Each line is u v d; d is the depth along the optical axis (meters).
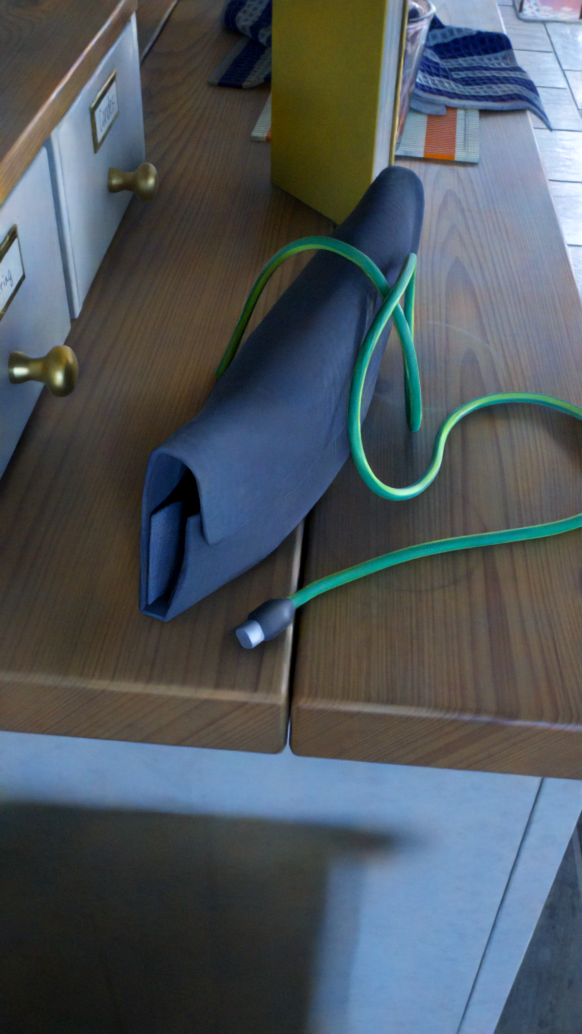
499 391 0.483
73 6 0.543
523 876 0.439
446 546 0.392
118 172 0.554
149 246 0.579
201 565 0.343
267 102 0.755
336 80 0.561
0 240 0.390
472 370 0.496
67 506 0.406
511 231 0.615
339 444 0.407
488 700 0.341
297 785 0.405
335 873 0.449
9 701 0.348
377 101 0.540
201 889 0.467
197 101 0.759
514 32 4.047
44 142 0.435
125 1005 0.560
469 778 0.393
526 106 0.777
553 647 0.361
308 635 0.360
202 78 0.798
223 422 0.319
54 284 0.466
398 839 0.426
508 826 0.414
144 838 0.440
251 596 0.373
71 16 0.530
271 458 0.337
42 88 0.447
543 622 0.370
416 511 0.414
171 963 0.521
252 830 0.430
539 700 0.342
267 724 0.346
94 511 0.405
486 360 0.503
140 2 0.951
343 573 0.376
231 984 0.532
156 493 0.325
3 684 0.342
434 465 0.428
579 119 3.341
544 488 0.429
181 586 0.344
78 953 0.520
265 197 0.636
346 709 0.339
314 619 0.366
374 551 0.394
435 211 0.632
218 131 0.716
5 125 0.412
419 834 0.423
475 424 0.461
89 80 0.505
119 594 0.371
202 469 0.307
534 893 0.448
